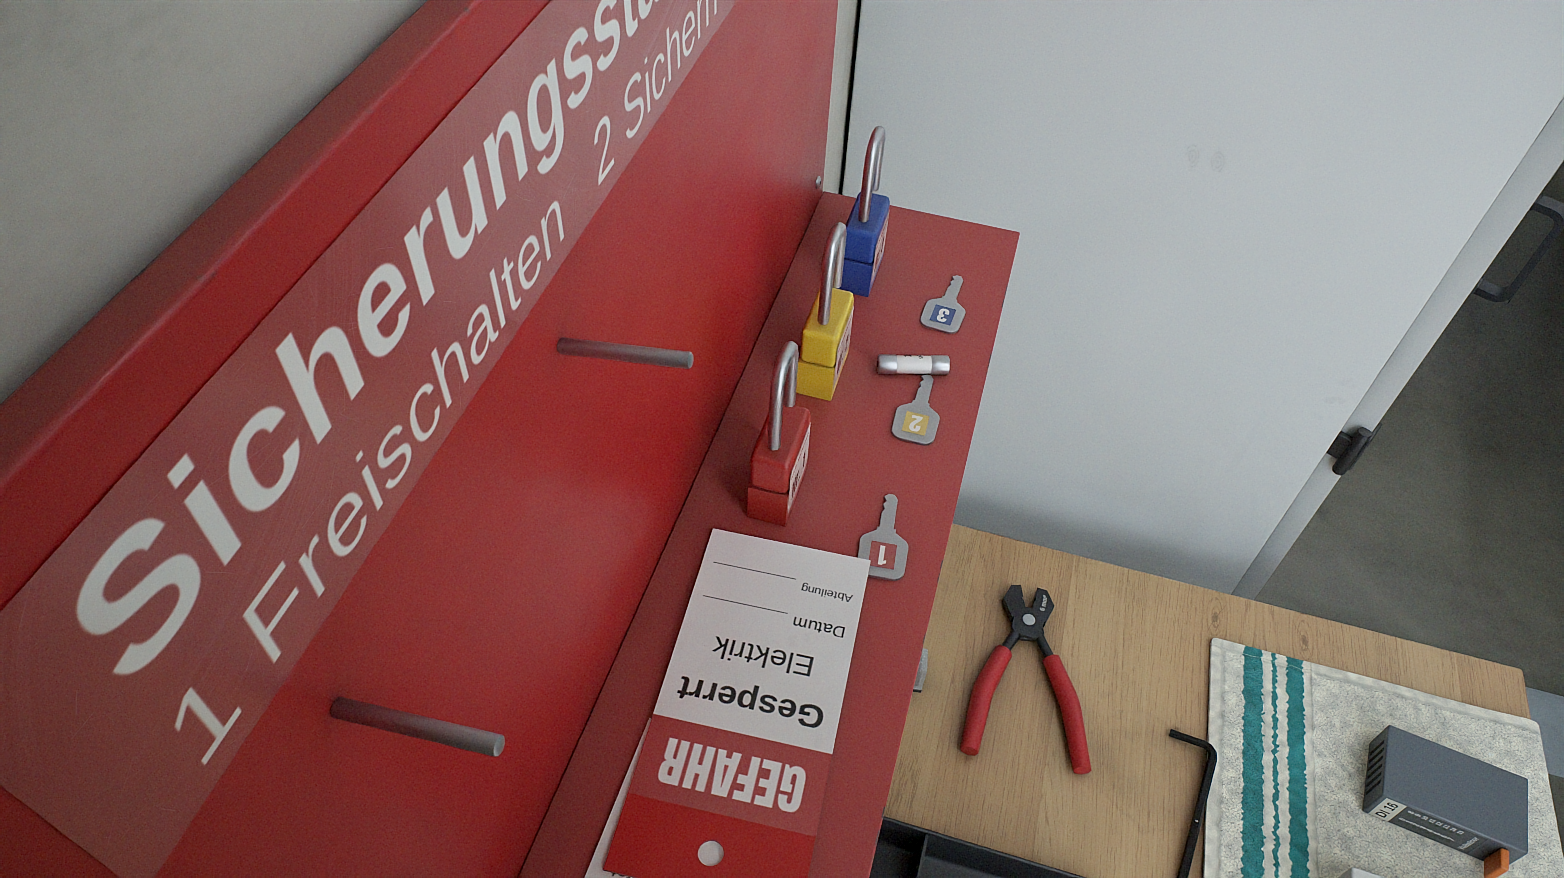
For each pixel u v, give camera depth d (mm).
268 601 202
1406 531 2073
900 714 446
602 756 429
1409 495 2131
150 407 161
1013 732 850
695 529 503
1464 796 787
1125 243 783
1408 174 684
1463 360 2390
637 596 471
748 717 439
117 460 157
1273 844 794
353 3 208
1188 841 790
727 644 460
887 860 778
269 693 209
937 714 858
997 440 974
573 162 289
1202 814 803
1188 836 794
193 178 178
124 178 165
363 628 240
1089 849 791
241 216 175
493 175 247
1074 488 991
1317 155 693
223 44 178
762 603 474
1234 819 805
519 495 310
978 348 589
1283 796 818
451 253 237
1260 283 774
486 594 304
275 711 214
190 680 185
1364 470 2170
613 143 314
